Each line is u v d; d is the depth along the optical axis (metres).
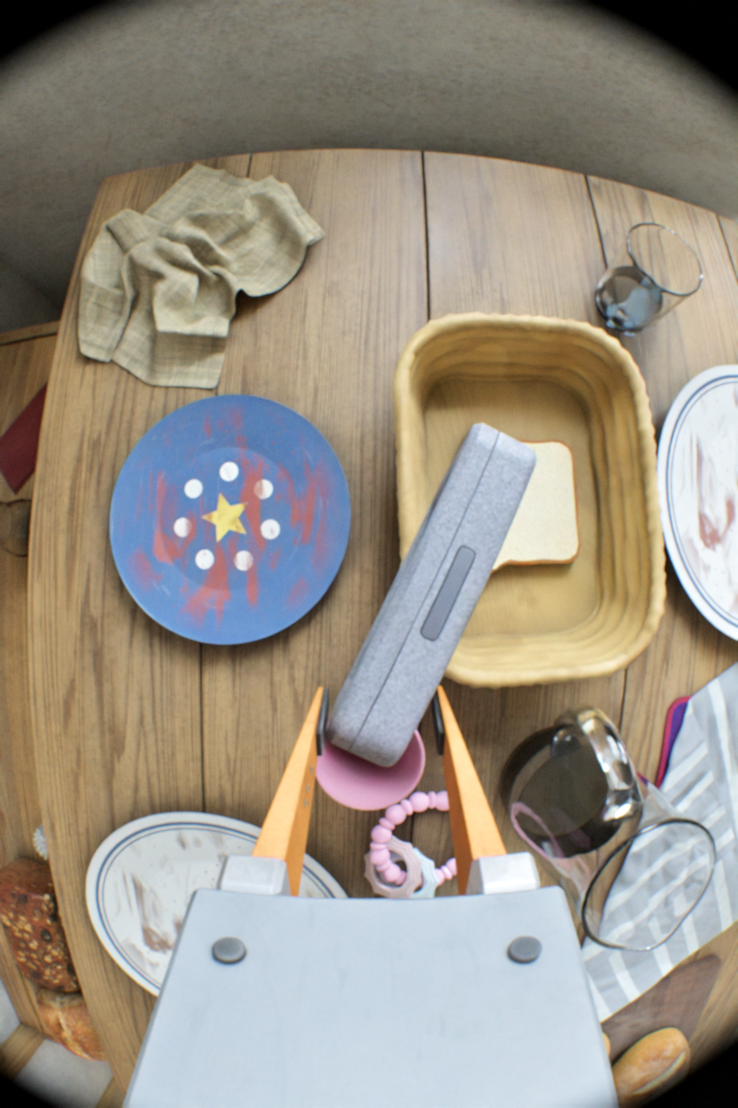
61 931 0.649
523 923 0.083
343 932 0.085
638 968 0.415
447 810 0.437
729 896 0.413
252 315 0.457
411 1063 0.056
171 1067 0.053
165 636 0.453
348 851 0.440
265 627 0.431
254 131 0.600
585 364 0.400
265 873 0.107
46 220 0.750
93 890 0.429
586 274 0.445
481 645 0.421
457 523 0.191
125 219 0.449
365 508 0.448
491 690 0.439
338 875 0.440
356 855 0.440
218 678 0.449
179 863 0.438
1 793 0.754
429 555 0.190
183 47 0.408
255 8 0.354
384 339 0.451
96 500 0.459
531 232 0.448
